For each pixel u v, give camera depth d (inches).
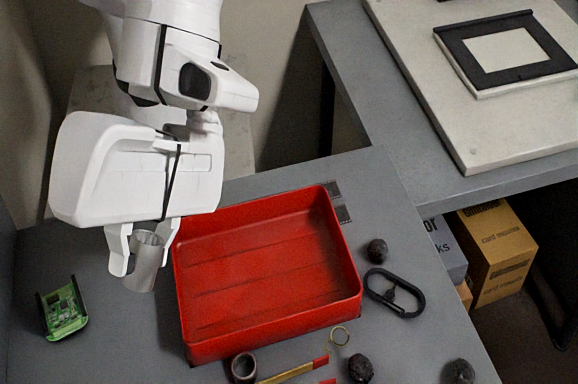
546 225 71.38
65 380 26.66
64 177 16.94
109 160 17.37
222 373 26.94
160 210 20.17
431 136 43.23
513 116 43.40
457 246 66.57
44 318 27.89
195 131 21.25
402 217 32.99
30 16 47.64
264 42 56.11
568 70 46.24
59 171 17.05
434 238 67.27
